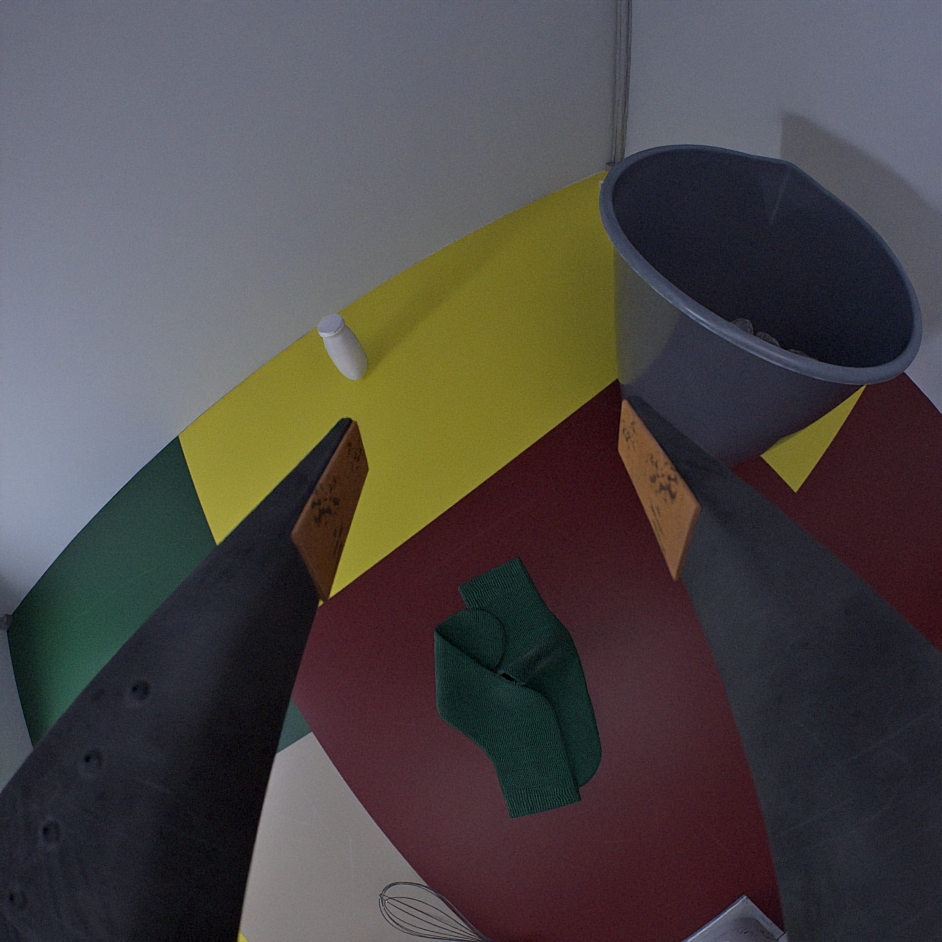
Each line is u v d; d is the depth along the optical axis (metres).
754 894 0.256
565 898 0.302
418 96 0.445
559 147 0.648
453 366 0.582
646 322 0.311
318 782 0.387
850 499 0.425
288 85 0.343
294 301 0.594
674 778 0.344
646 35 0.452
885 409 0.462
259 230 0.473
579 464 0.500
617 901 0.290
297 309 0.608
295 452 0.562
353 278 0.632
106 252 0.349
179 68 0.249
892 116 0.243
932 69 0.134
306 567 0.071
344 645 0.451
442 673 0.413
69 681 0.461
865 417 0.463
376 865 0.340
